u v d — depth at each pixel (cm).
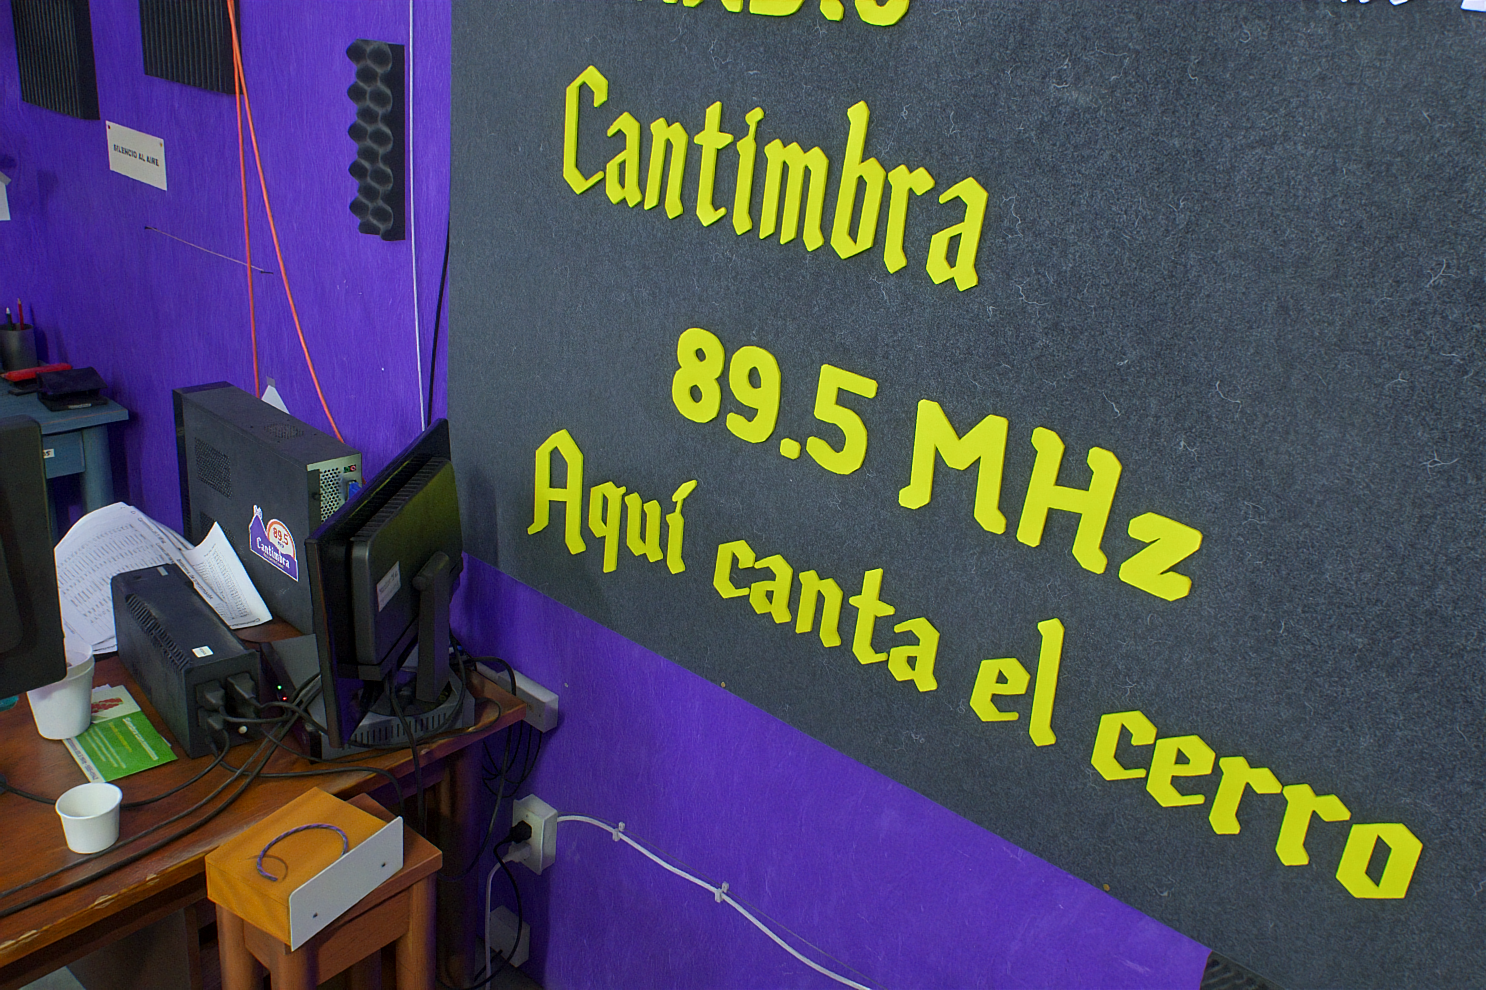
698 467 161.7
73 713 151.9
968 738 143.7
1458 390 102.5
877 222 135.1
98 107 251.5
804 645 157.0
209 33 212.7
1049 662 133.5
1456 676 107.8
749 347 150.5
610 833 197.1
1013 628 136.1
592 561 180.3
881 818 158.7
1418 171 100.7
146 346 263.1
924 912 157.7
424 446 162.3
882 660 149.3
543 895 213.8
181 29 218.4
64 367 272.3
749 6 139.4
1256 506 115.6
